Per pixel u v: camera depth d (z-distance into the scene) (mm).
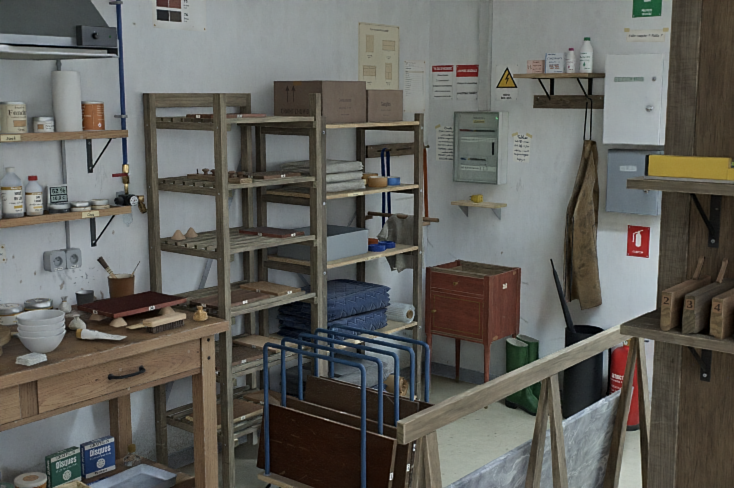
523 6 5068
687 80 2164
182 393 4300
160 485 3573
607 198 4807
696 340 1950
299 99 4325
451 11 5360
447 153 5498
